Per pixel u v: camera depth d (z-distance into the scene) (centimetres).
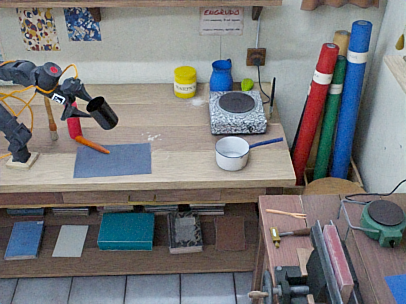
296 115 254.2
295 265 163.0
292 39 226.6
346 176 247.3
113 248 247.5
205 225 262.0
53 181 184.1
